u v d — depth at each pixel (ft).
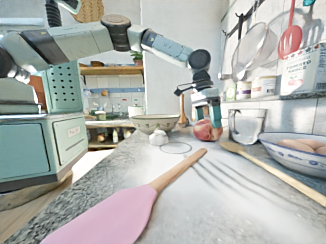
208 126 1.119
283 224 0.357
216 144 1.120
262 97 1.231
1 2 4.389
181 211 0.410
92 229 0.319
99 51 1.263
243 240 0.319
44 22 4.532
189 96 2.747
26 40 0.921
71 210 0.427
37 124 0.793
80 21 4.448
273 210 0.405
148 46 1.247
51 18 1.154
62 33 1.015
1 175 0.772
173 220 0.380
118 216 0.354
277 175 0.561
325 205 0.397
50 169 0.861
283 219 0.373
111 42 1.294
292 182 0.498
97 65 4.274
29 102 1.015
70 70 1.321
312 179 0.568
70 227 0.329
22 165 0.798
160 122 1.324
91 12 4.507
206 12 2.487
